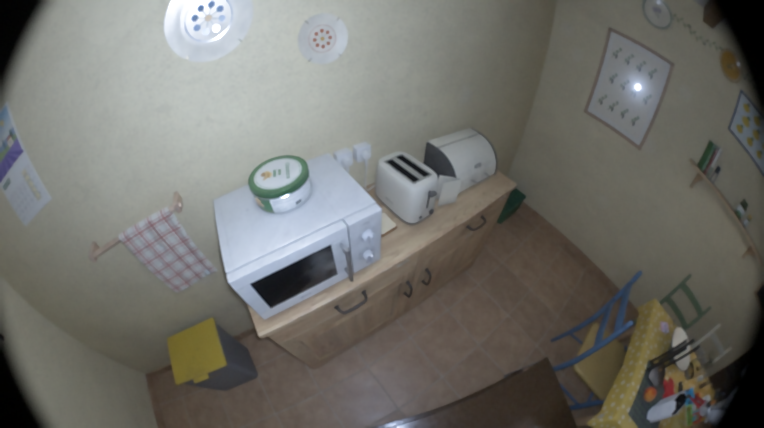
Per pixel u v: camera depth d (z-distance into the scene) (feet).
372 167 3.745
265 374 4.025
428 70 3.113
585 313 4.716
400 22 2.389
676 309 2.219
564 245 6.361
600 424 1.492
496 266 5.957
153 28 1.040
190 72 1.539
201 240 2.664
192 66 1.517
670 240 3.037
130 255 2.012
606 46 2.999
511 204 7.571
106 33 0.719
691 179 2.198
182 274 2.438
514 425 2.297
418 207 3.062
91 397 1.170
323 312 2.725
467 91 3.850
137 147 1.555
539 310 4.980
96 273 1.686
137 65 1.139
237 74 1.845
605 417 1.486
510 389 2.718
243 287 1.810
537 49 4.191
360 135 3.225
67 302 1.342
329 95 2.589
